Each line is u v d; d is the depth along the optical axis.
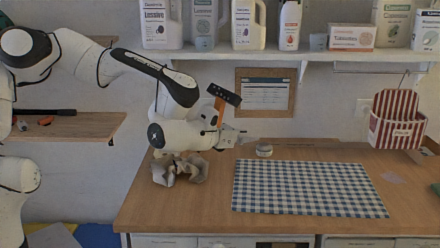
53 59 0.957
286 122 1.678
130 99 1.636
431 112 1.659
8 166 0.855
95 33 1.526
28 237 1.193
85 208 1.859
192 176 1.325
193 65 1.577
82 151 1.736
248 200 1.225
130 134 1.702
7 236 0.912
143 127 1.688
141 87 1.615
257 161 1.476
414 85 1.605
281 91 1.611
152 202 1.219
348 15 1.497
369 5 1.482
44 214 1.874
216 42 1.438
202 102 1.630
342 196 1.253
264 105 1.636
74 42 0.962
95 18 1.502
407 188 1.311
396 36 1.406
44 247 1.151
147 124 1.682
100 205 1.852
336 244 1.182
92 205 1.852
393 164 1.475
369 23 1.509
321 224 1.120
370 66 1.578
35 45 0.887
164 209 1.184
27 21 1.507
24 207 1.857
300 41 1.537
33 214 1.874
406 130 1.418
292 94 1.617
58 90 1.620
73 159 1.752
